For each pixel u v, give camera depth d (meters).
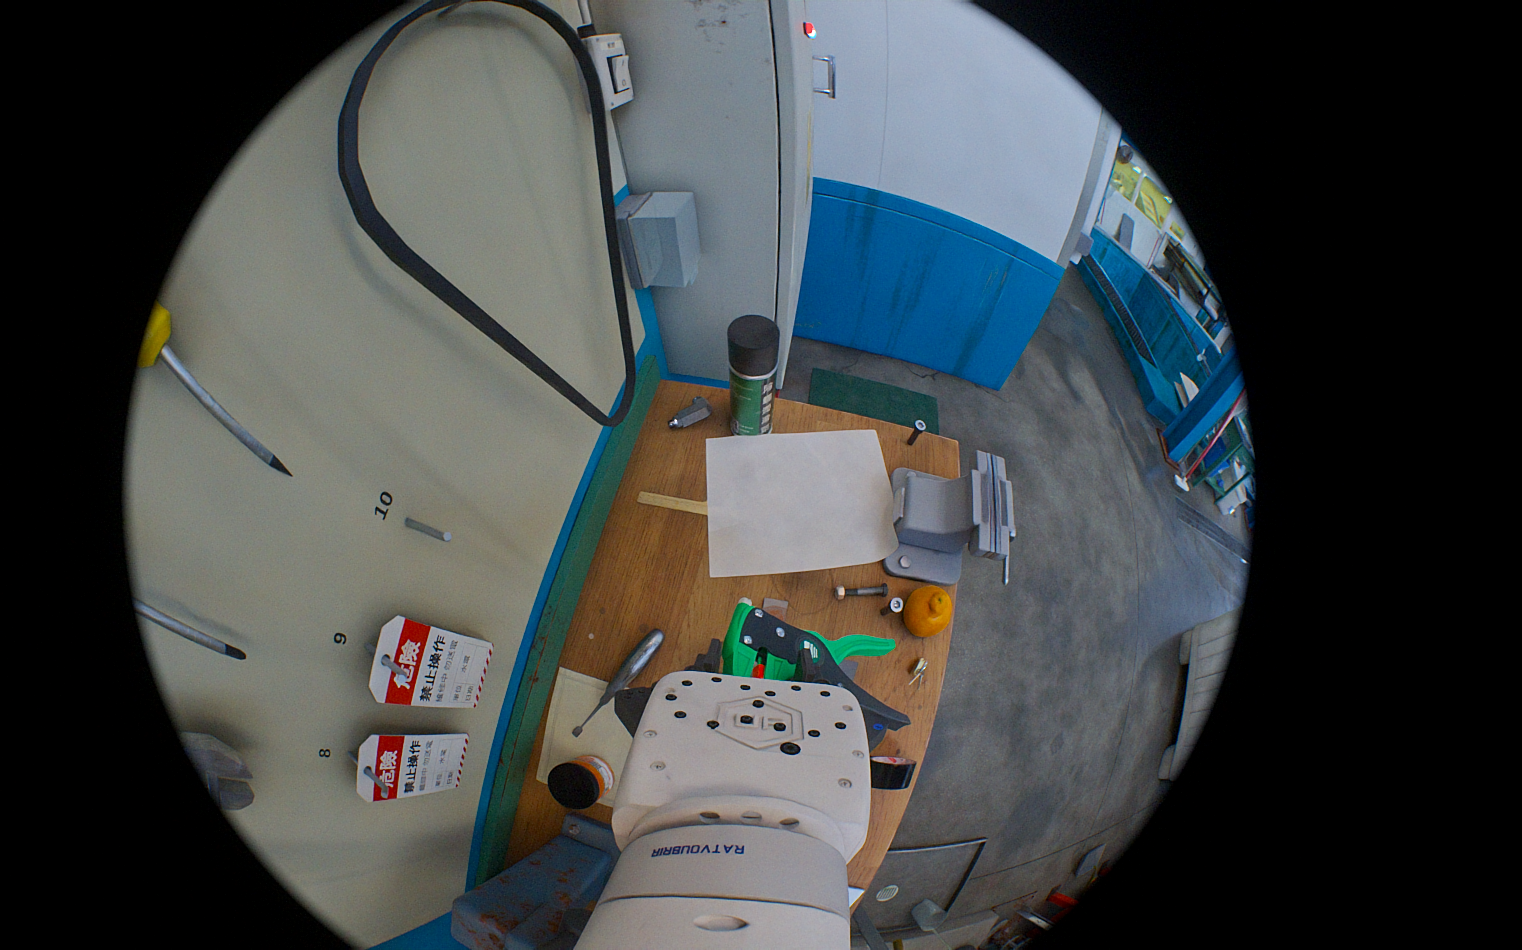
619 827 0.108
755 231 0.474
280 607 0.137
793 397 1.703
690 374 0.801
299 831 0.086
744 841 0.078
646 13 0.179
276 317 0.107
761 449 0.638
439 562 0.293
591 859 0.342
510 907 0.180
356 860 0.129
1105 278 1.888
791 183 0.390
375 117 0.092
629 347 0.472
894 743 0.433
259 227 0.066
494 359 0.311
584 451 0.516
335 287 0.141
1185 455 1.212
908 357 1.706
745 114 0.311
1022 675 1.083
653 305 0.654
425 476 0.264
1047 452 1.455
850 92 0.702
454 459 0.293
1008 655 1.134
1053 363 1.680
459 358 0.271
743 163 0.379
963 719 1.072
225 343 0.076
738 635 0.265
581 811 0.433
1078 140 0.336
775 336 0.470
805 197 0.633
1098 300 1.937
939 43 0.348
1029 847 0.662
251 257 0.071
